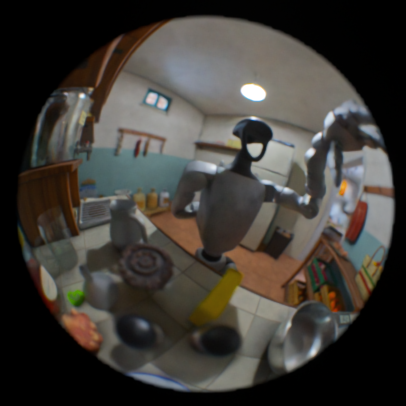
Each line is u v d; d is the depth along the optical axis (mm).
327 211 1147
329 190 1061
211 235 331
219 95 1328
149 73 665
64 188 107
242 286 211
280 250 1444
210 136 2402
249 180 298
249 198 298
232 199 284
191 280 208
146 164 1774
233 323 117
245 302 166
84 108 82
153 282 115
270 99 973
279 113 1224
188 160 2650
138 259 140
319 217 1240
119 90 628
